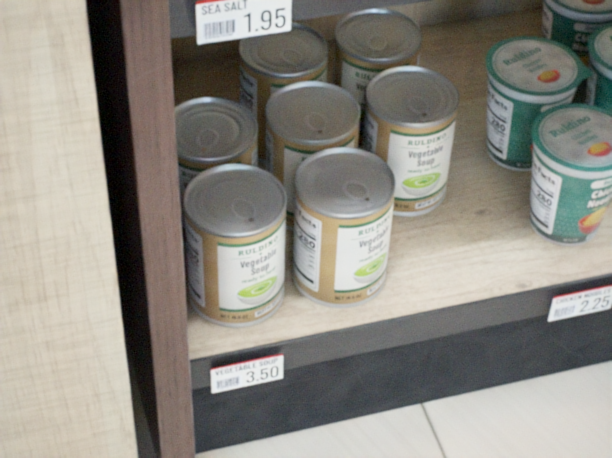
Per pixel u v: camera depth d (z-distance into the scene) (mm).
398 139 1089
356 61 1149
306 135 1064
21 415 864
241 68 1150
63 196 738
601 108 1107
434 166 1117
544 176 1080
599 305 1114
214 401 1098
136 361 1159
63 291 793
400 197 1136
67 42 665
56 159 717
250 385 1097
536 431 1175
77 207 747
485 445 1162
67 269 780
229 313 1035
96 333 829
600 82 1172
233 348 1031
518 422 1182
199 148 1046
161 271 908
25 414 865
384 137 1096
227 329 1046
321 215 996
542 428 1178
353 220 994
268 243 993
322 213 994
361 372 1131
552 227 1115
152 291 919
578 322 1176
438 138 1094
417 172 1114
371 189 1017
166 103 802
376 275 1057
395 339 1072
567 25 1236
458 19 1384
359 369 1127
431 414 1186
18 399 852
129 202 923
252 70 1131
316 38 1167
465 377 1185
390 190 1017
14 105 683
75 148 716
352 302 1064
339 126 1074
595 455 1157
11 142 700
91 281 794
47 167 720
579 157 1058
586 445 1165
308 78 1131
